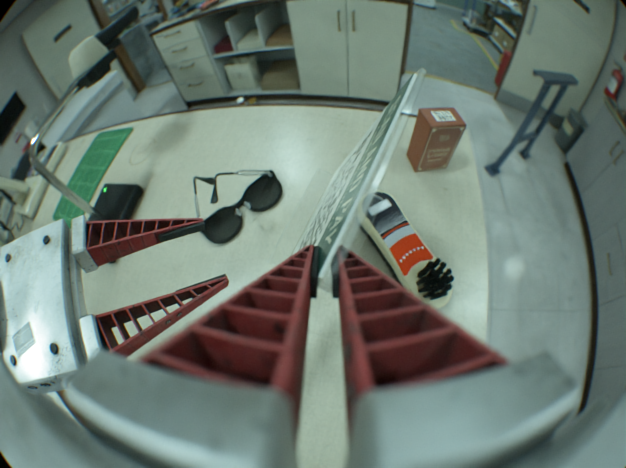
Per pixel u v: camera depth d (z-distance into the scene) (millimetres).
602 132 769
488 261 1188
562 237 1175
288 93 1754
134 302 308
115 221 125
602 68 611
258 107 443
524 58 1179
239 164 386
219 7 1015
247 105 450
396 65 1301
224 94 1765
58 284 81
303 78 1542
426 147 302
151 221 138
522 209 1287
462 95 1749
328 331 279
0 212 785
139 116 1282
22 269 68
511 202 1313
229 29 1213
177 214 360
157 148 433
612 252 767
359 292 64
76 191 429
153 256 335
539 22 769
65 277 87
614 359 496
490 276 1155
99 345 81
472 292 278
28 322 57
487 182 1383
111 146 470
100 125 1019
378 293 55
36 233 84
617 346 512
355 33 1148
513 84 1476
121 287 319
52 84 998
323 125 405
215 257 326
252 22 1436
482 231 308
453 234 311
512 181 1374
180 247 337
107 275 330
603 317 751
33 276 72
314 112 421
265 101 1831
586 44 563
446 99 1723
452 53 2101
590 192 1031
